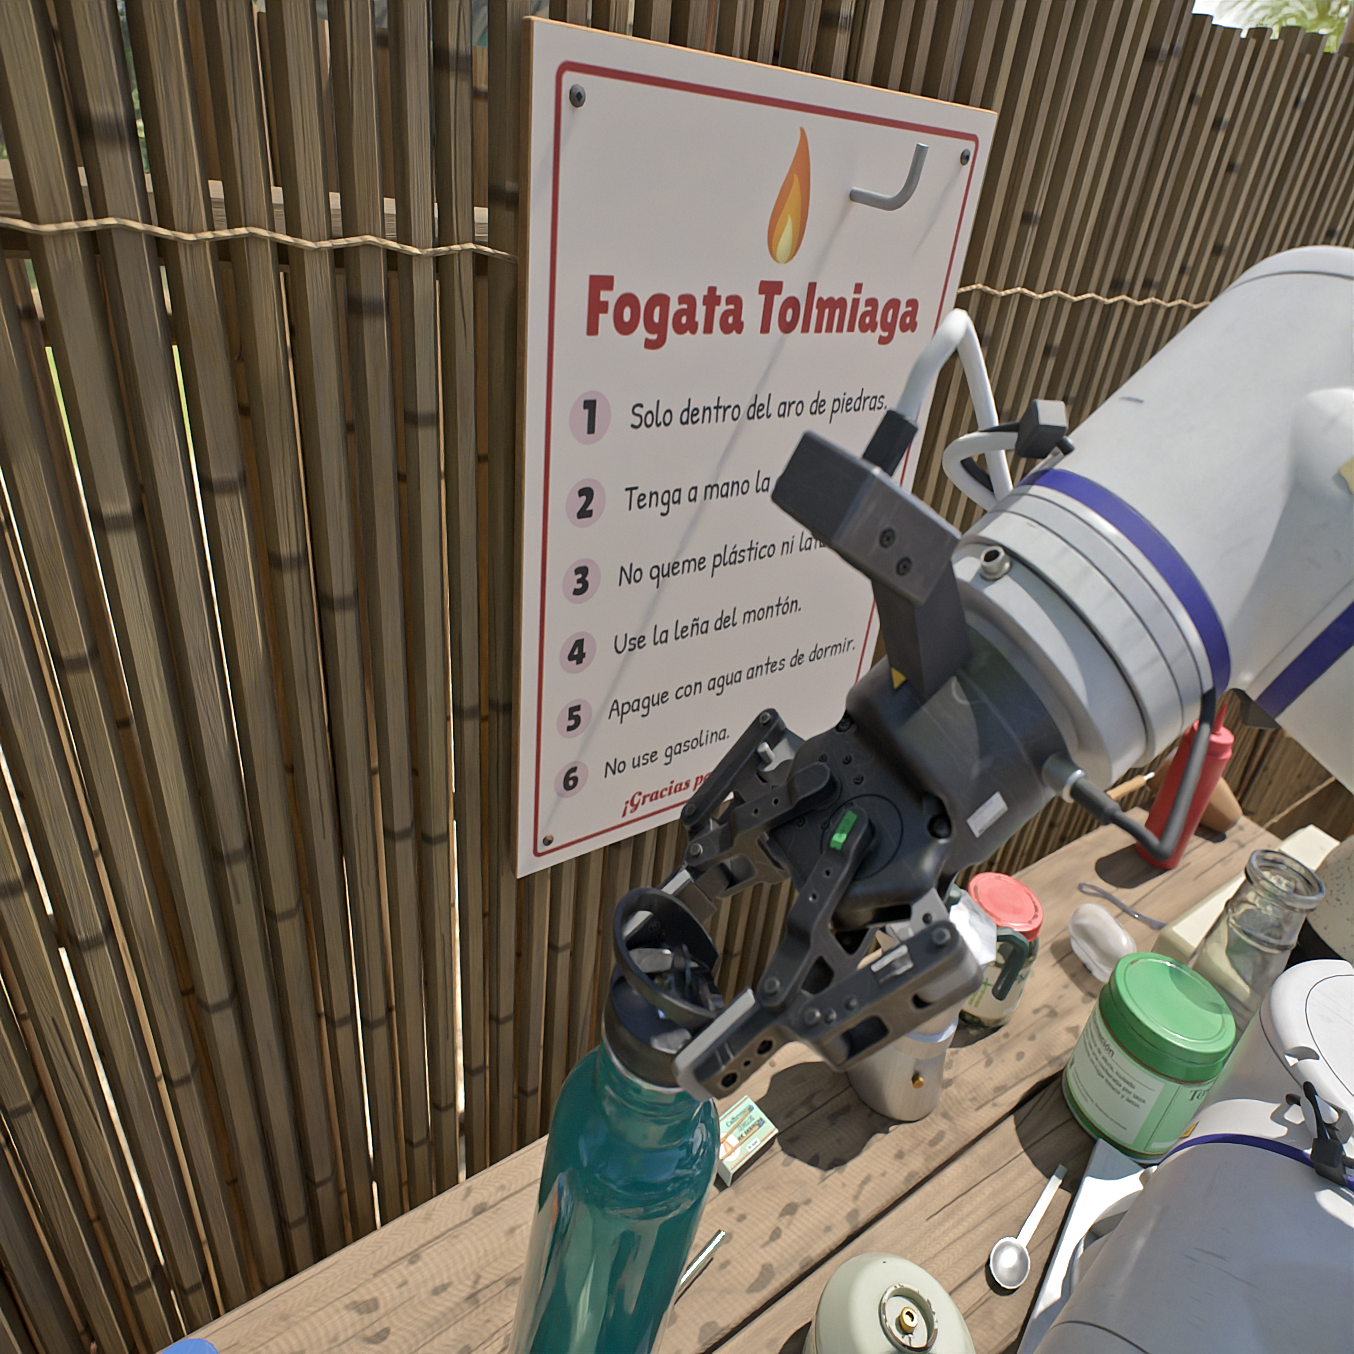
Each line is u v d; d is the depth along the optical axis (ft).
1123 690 0.907
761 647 2.150
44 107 1.052
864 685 1.026
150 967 1.644
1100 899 3.340
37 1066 2.723
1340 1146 1.354
